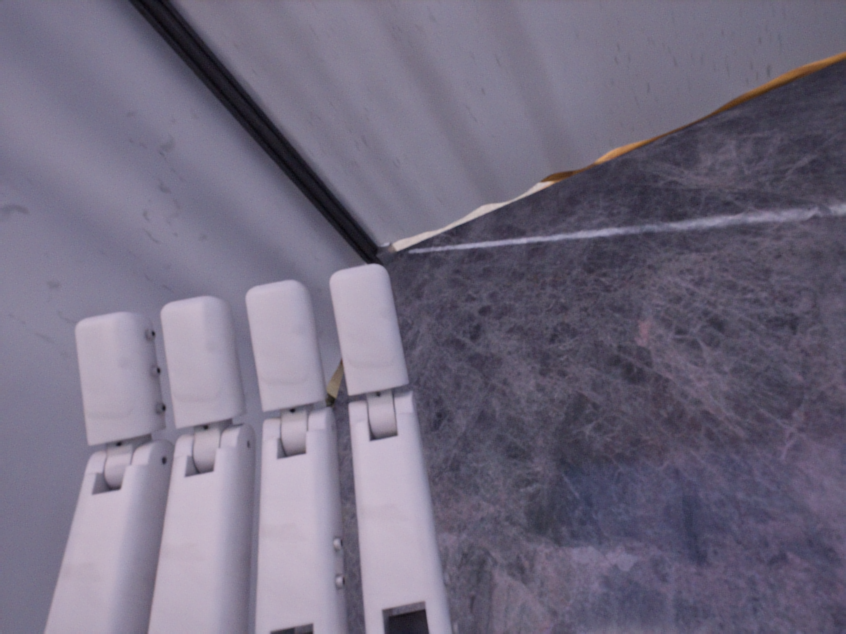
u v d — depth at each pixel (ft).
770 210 1.531
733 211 1.612
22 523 1.136
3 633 1.038
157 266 1.696
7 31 1.453
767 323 1.304
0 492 1.124
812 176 1.523
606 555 1.165
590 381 1.504
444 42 1.908
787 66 1.884
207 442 0.318
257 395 1.837
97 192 1.569
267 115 2.304
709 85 1.922
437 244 2.600
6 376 1.222
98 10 1.736
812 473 1.040
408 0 1.801
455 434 1.677
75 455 1.296
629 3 1.733
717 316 1.401
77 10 1.676
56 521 1.198
